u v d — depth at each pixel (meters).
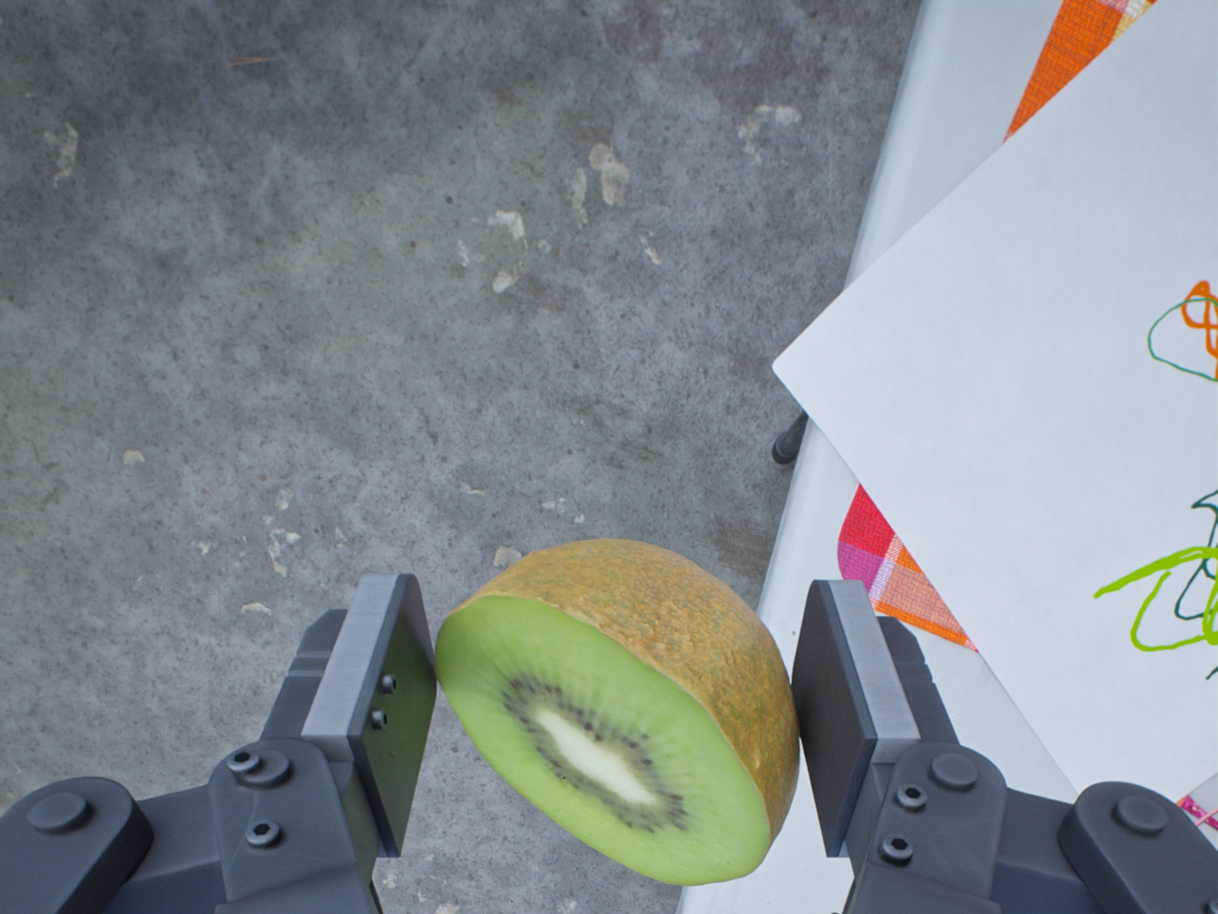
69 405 1.028
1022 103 0.322
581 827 0.141
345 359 1.011
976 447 0.350
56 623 1.090
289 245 0.983
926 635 0.371
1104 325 0.339
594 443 1.031
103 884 0.077
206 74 0.946
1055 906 0.088
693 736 0.106
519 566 0.109
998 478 0.353
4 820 0.079
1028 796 0.093
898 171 0.330
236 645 1.095
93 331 1.008
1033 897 0.088
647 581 0.107
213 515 1.056
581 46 0.935
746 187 0.964
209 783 0.083
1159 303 0.337
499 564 1.067
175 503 1.053
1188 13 0.315
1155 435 0.349
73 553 1.069
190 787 1.142
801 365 0.351
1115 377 0.343
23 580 1.078
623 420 1.024
